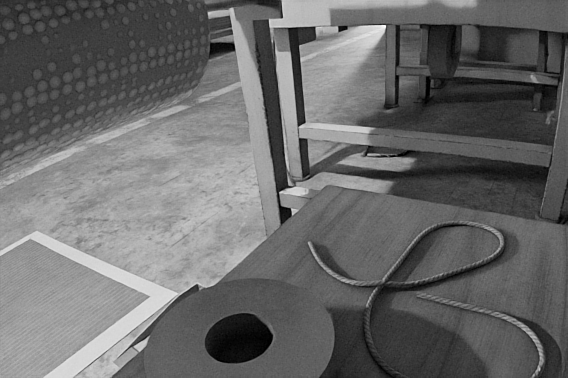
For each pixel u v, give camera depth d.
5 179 1.643
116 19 0.355
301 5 1.017
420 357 0.483
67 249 1.119
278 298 0.527
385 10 0.924
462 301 0.556
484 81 1.840
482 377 0.447
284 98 1.237
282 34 1.137
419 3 0.879
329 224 0.756
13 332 0.832
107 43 0.353
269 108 0.840
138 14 0.373
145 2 0.378
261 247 0.711
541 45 1.633
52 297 0.933
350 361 0.488
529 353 0.465
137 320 0.852
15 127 0.314
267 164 0.900
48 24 0.305
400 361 0.481
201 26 0.441
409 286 0.589
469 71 1.723
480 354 0.476
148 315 0.865
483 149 1.018
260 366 0.438
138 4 0.372
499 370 0.451
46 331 0.832
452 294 0.570
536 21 0.774
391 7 0.914
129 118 0.453
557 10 0.739
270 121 0.852
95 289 0.947
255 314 0.507
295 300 0.521
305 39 1.299
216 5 0.590
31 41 0.295
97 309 0.885
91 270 1.016
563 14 0.736
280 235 0.739
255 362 0.443
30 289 0.966
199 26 0.438
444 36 1.135
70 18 0.320
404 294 0.579
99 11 0.341
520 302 0.541
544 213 1.014
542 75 1.577
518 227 0.693
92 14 0.336
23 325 0.852
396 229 0.722
